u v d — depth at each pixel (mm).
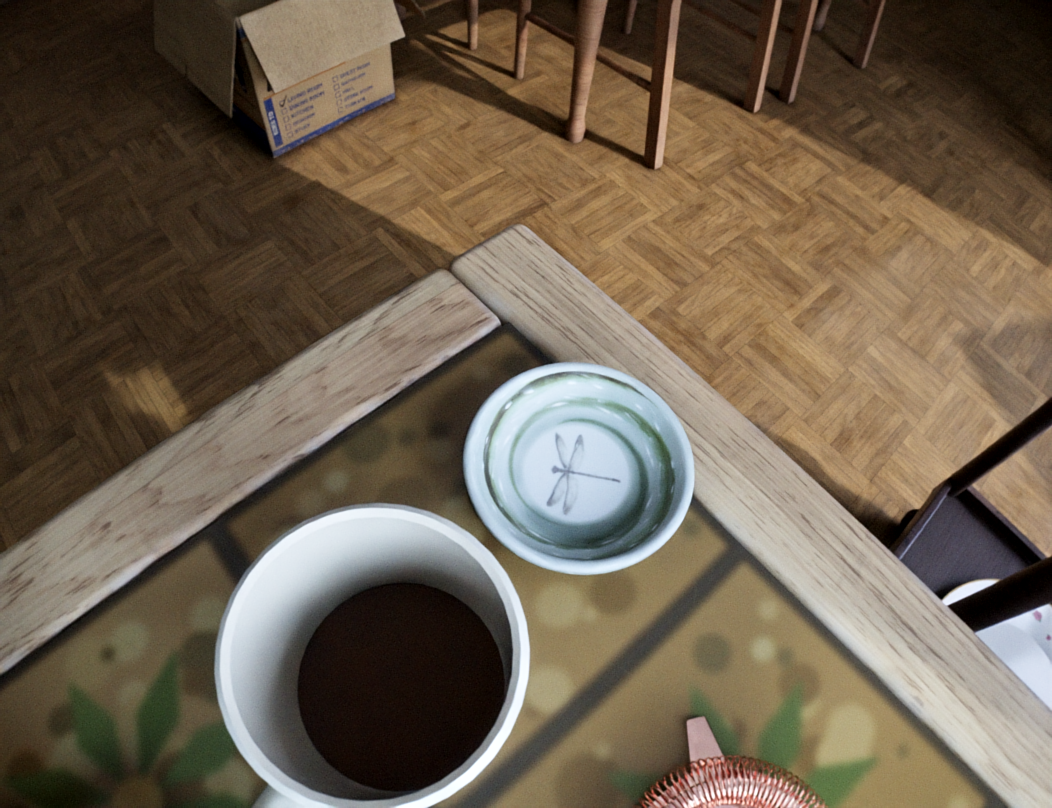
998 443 796
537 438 293
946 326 1245
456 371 317
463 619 228
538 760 234
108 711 227
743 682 254
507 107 1473
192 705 232
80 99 1431
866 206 1406
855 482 1050
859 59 1707
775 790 223
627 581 272
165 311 1120
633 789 231
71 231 1206
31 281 1136
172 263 1177
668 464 284
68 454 967
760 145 1480
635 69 1599
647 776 234
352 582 218
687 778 232
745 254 1289
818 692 253
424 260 1217
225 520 271
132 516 267
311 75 1180
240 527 270
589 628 261
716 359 1153
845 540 287
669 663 256
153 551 261
